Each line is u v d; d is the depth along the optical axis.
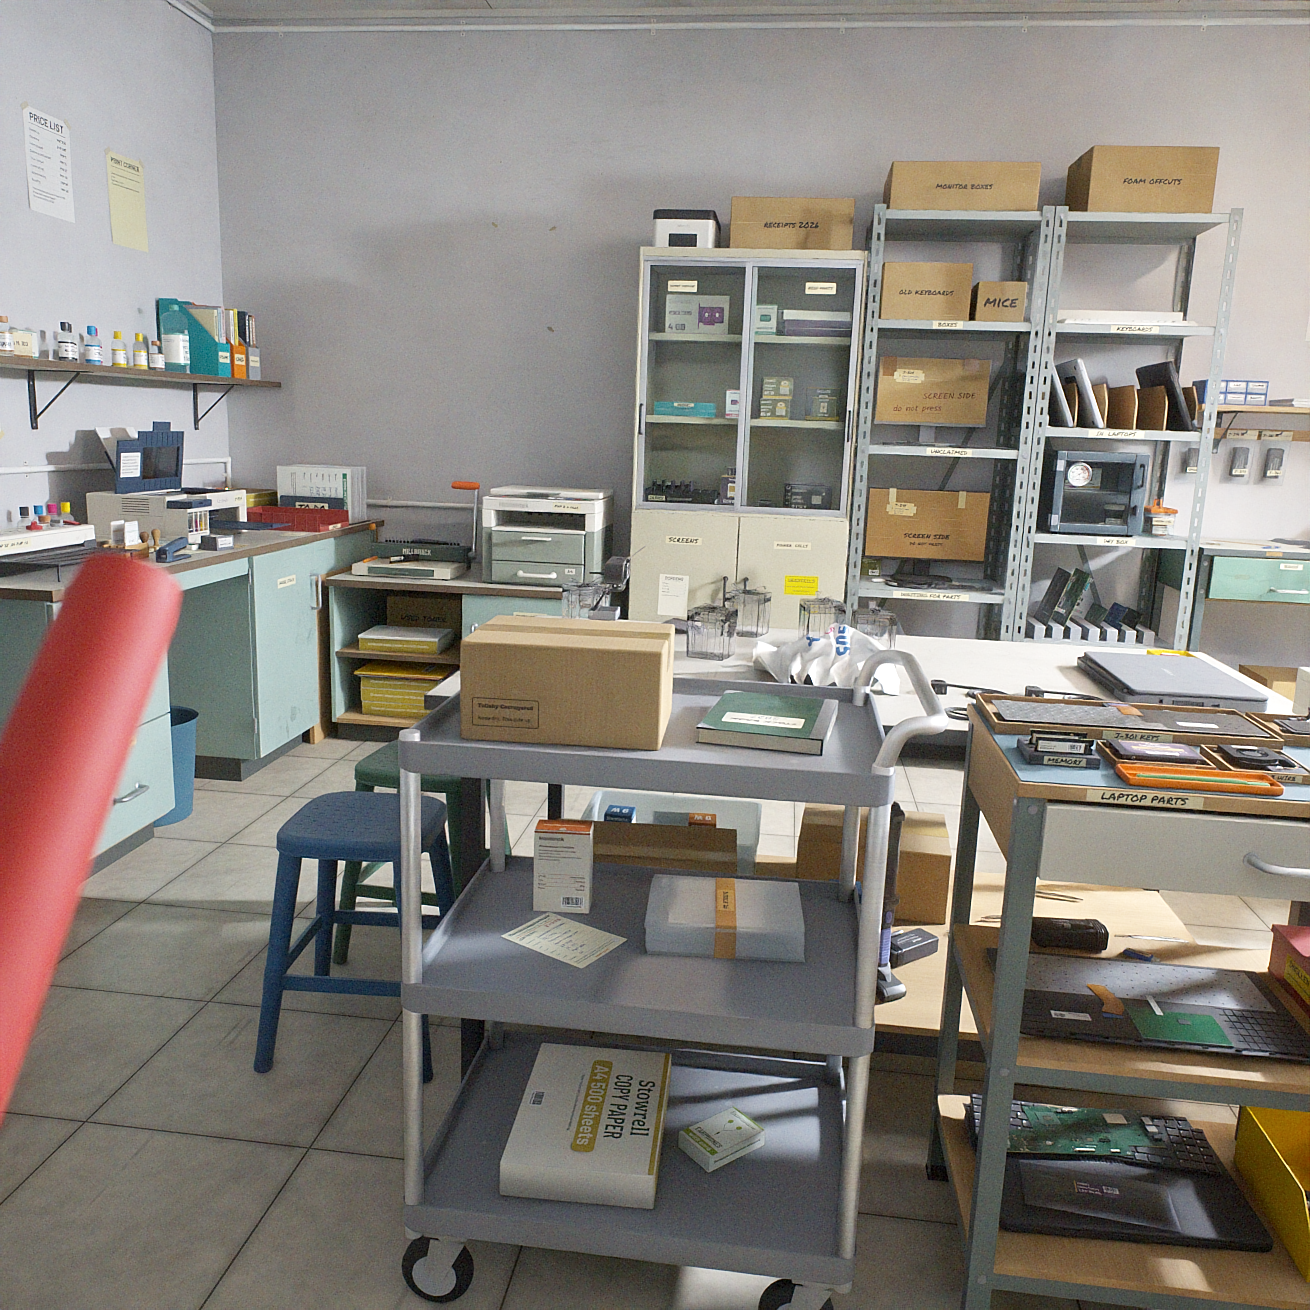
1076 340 4.005
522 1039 1.850
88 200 3.539
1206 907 2.867
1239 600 3.690
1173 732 1.509
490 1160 1.561
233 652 3.491
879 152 3.984
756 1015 1.369
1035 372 3.632
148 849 2.999
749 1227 1.448
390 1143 1.820
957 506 4.026
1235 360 3.966
